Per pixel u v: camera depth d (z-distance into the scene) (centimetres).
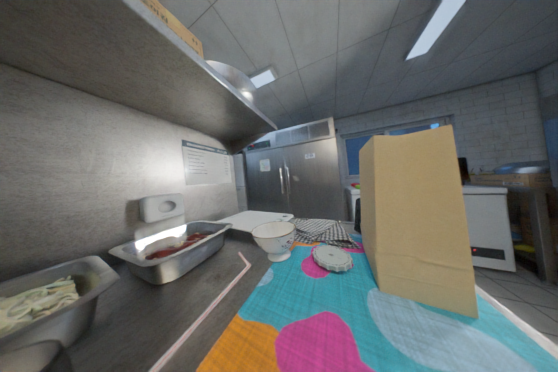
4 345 9.6
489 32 84.9
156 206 29.8
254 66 99.5
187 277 21.1
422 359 10.2
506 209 90.1
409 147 15.8
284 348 11.4
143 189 31.0
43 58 18.2
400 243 15.6
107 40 16.5
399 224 15.7
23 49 16.9
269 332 12.6
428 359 10.2
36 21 14.3
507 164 117.2
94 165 24.9
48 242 20.2
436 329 12.1
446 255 13.7
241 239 33.9
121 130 28.7
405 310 13.9
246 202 193.1
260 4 64.7
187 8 64.6
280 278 19.5
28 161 19.5
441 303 13.8
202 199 44.5
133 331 13.6
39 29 15.0
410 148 15.7
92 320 14.1
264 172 175.6
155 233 29.0
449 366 9.8
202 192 44.8
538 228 82.5
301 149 152.0
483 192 93.9
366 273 19.4
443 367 9.7
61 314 11.1
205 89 26.0
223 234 29.6
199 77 23.0
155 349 12.0
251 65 98.4
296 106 157.9
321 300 15.6
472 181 118.3
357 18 73.0
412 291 14.9
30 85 20.2
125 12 14.0
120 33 15.8
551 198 118.2
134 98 27.4
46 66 19.4
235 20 70.5
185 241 28.4
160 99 28.2
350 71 109.8
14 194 18.4
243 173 193.8
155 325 14.1
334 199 137.9
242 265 23.3
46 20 14.2
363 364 10.1
